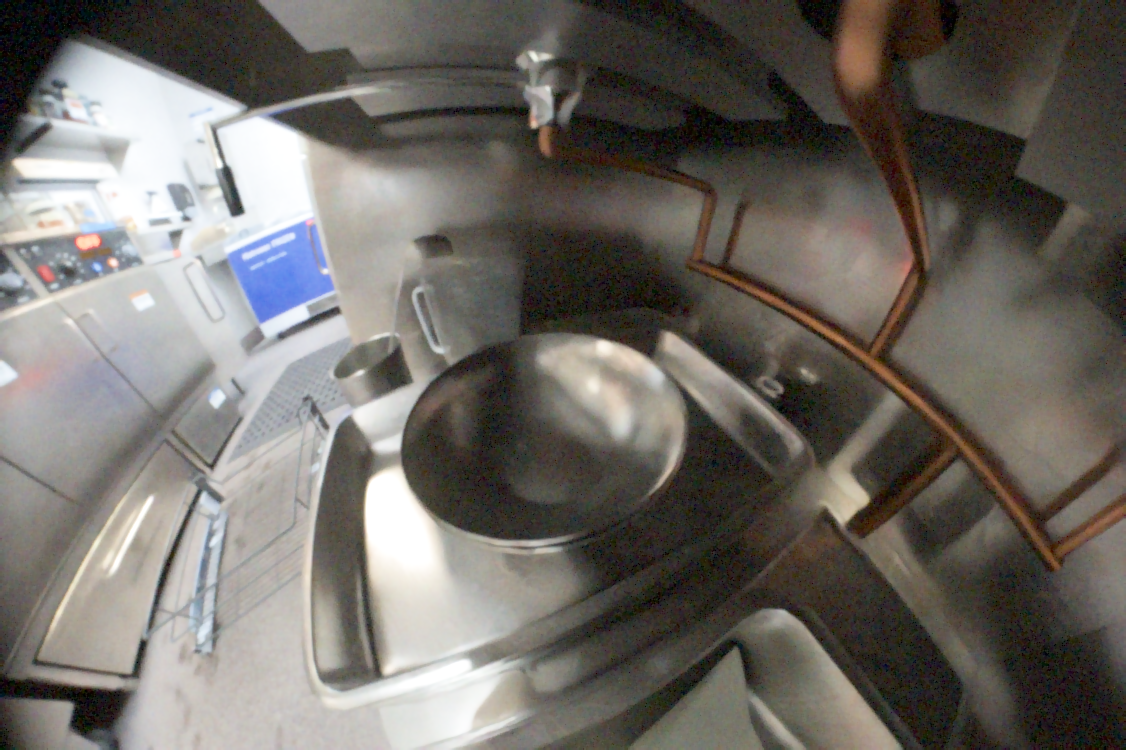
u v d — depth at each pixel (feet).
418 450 0.581
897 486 1.200
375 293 1.062
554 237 1.604
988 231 0.392
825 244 1.083
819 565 1.156
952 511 0.915
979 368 0.665
